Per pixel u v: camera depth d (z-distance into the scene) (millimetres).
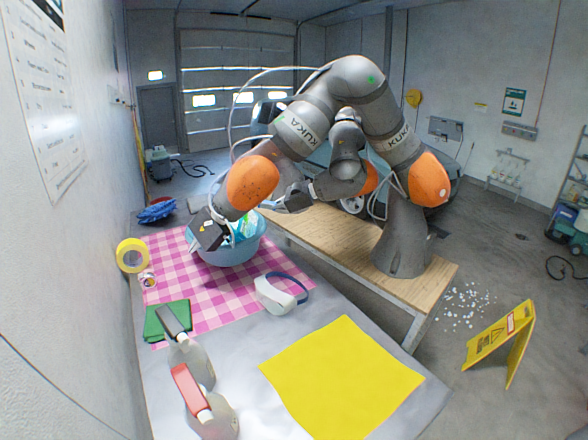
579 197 2913
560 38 2383
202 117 6500
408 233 825
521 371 1179
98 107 914
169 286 801
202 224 697
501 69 3484
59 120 428
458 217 3293
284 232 1234
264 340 633
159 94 5755
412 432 395
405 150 658
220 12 5239
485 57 3653
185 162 5856
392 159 692
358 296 1984
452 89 4565
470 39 3745
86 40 697
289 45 6762
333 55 7294
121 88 2194
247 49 6200
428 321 1098
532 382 1089
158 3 4184
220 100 6547
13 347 164
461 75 4255
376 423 421
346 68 509
